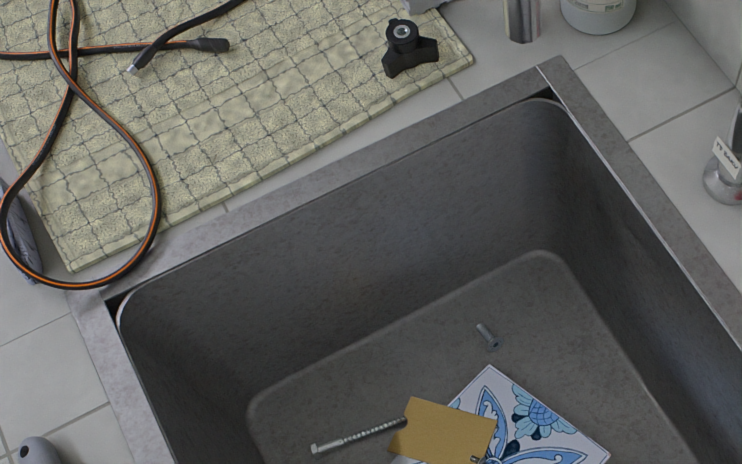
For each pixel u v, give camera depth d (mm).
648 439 698
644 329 642
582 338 732
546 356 726
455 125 548
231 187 531
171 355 571
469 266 721
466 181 604
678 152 541
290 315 634
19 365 494
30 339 500
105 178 535
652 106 554
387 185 557
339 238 580
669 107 553
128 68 555
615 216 571
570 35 576
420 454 655
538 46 573
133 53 570
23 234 510
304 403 714
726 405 562
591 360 724
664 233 517
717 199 525
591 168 565
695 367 580
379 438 702
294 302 621
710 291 503
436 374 721
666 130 547
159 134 546
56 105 556
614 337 729
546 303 744
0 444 476
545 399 712
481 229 676
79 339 499
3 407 484
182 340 580
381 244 616
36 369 493
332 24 577
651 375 690
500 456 655
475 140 566
